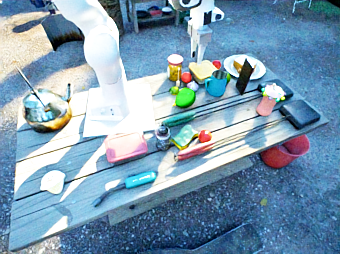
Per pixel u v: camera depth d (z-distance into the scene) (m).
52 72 2.316
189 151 0.769
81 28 0.665
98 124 0.890
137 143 0.786
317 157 1.700
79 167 0.773
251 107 1.004
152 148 0.837
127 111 0.914
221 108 0.971
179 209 1.401
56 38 2.585
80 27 0.662
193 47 0.907
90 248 1.244
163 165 0.789
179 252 1.128
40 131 0.852
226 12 3.490
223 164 0.802
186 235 1.303
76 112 0.950
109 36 0.636
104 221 1.336
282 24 3.260
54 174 0.742
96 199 0.677
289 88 1.037
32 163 0.778
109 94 0.822
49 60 2.458
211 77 0.991
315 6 3.771
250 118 0.963
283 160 1.481
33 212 0.667
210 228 1.333
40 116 0.802
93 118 0.900
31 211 0.669
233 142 0.867
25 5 3.432
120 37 2.848
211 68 1.110
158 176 0.759
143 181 0.719
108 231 1.300
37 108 0.792
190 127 0.879
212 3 0.714
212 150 0.839
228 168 1.251
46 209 0.674
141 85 1.063
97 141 0.851
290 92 1.017
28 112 0.798
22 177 0.742
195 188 1.165
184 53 2.642
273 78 1.156
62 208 0.678
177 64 1.022
